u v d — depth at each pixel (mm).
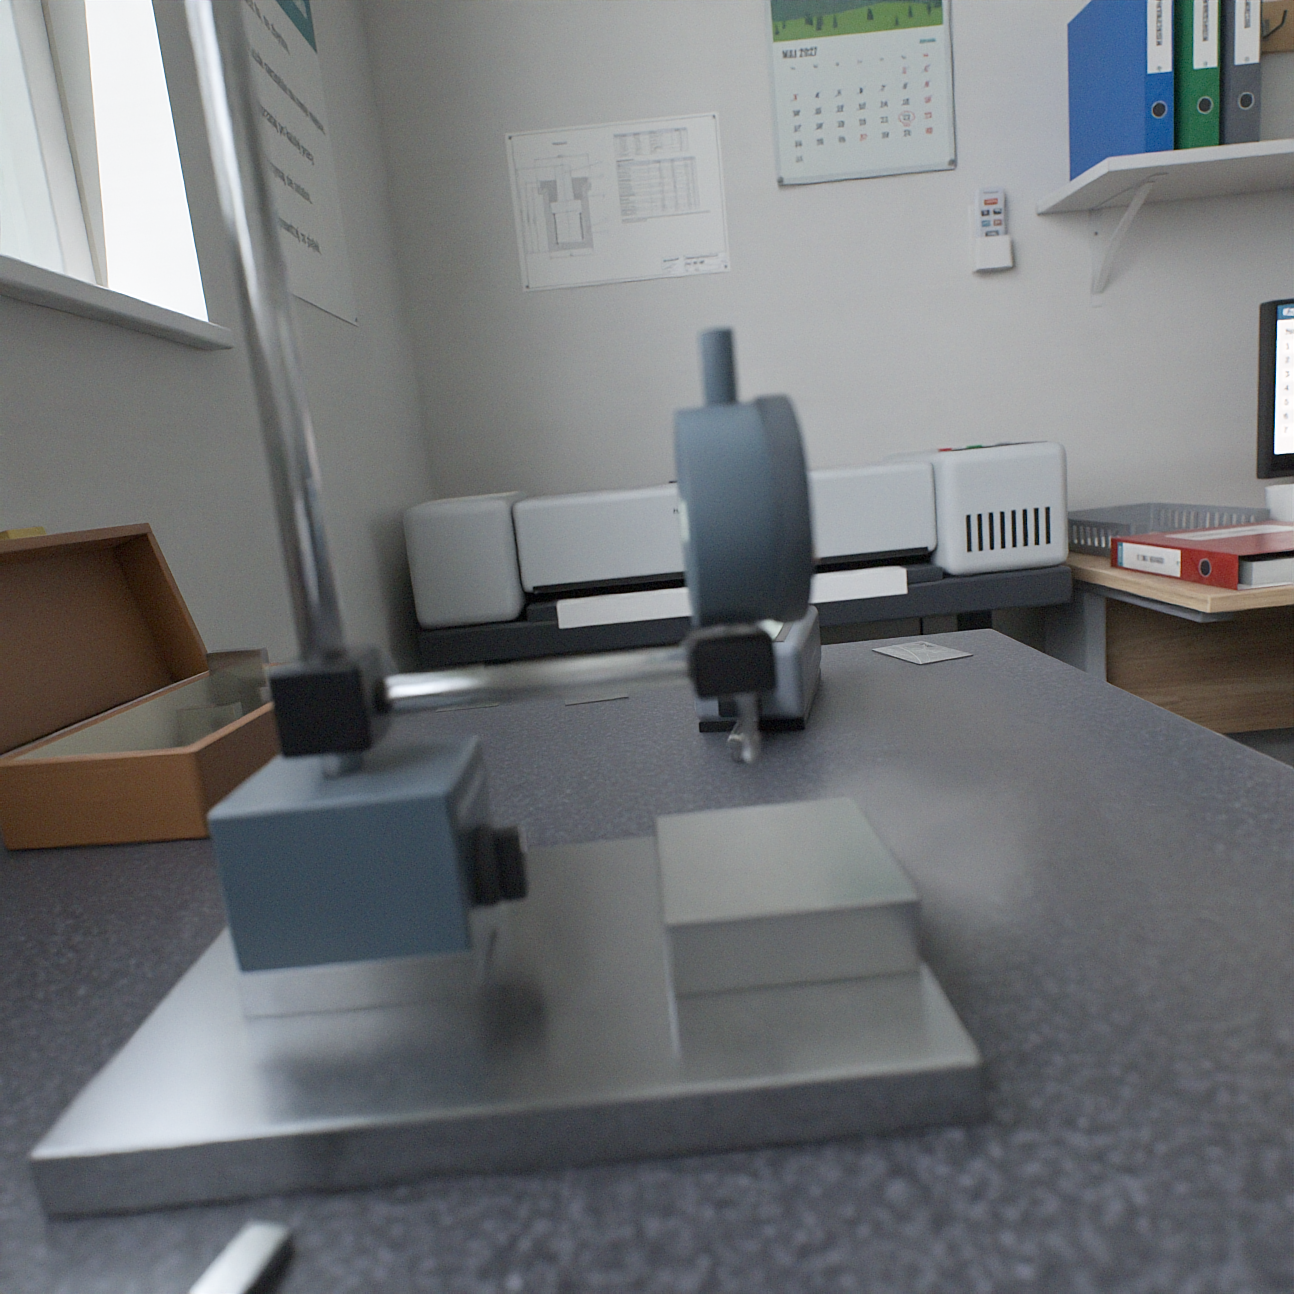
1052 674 556
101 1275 187
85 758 422
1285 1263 163
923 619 2085
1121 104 1697
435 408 1985
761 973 233
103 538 560
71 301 708
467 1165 202
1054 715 479
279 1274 183
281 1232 186
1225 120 1648
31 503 674
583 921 278
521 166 1899
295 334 237
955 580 1546
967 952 270
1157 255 1953
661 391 1986
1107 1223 175
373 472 1576
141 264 985
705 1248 179
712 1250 178
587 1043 219
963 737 459
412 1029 231
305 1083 214
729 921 230
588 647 1555
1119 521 2003
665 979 242
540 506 1553
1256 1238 169
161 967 310
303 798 237
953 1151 196
